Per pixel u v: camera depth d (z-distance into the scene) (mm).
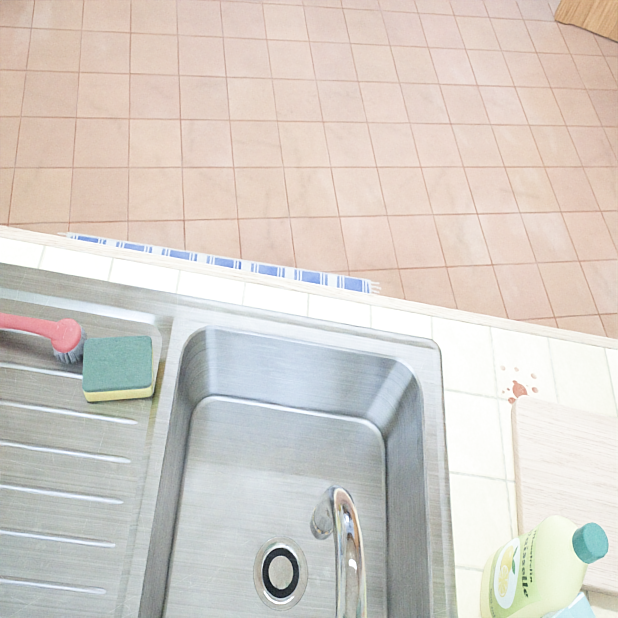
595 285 2279
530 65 2813
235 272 937
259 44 2542
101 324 863
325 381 975
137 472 780
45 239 903
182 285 911
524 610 682
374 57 2638
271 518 950
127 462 784
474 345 957
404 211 2272
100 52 2356
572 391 952
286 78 2479
